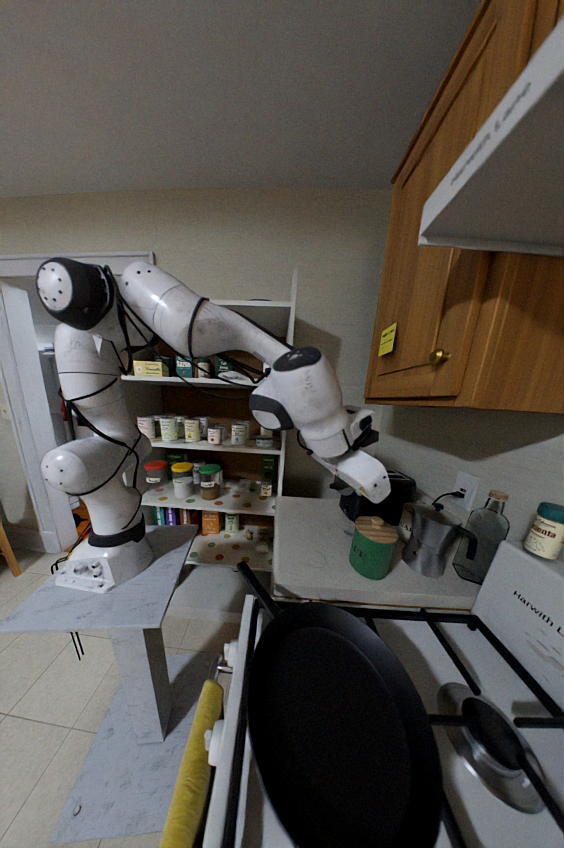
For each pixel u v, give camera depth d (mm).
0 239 1040
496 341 312
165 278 315
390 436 1040
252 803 214
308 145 747
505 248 275
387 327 597
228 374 837
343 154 768
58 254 1017
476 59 308
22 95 616
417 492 790
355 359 1082
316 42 502
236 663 339
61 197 977
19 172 867
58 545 1527
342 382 1115
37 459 1358
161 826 535
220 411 1165
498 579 388
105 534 456
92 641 996
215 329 340
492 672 337
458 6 421
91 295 292
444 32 461
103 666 902
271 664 307
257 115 667
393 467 996
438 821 162
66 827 519
